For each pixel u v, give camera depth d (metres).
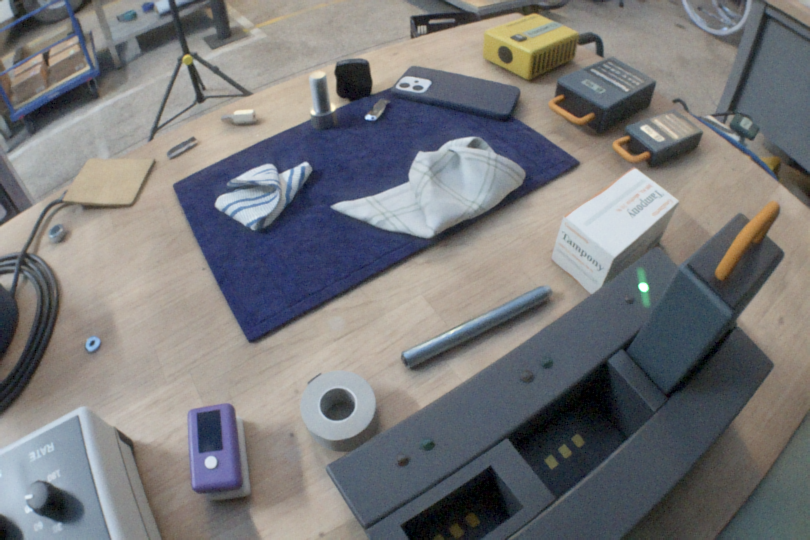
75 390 0.364
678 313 0.237
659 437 0.254
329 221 0.461
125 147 2.067
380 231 0.451
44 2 3.420
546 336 0.299
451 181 0.463
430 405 0.276
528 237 0.447
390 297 0.413
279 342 0.391
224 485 0.290
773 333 0.370
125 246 0.463
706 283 0.216
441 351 0.373
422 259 0.436
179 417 0.352
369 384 0.367
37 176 2.014
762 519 0.228
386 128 0.545
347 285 0.417
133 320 0.407
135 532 0.252
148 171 0.530
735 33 2.838
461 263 0.432
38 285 0.430
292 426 0.348
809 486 0.202
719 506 0.287
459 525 0.276
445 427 0.267
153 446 0.337
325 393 0.338
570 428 0.309
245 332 0.392
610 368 0.288
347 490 0.248
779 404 0.329
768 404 0.330
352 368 0.375
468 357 0.377
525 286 0.415
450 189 0.457
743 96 1.418
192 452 0.302
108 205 0.496
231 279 0.426
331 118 0.541
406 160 0.509
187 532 0.298
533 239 0.446
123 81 2.511
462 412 0.272
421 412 0.273
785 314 0.382
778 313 0.383
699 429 0.253
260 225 0.456
